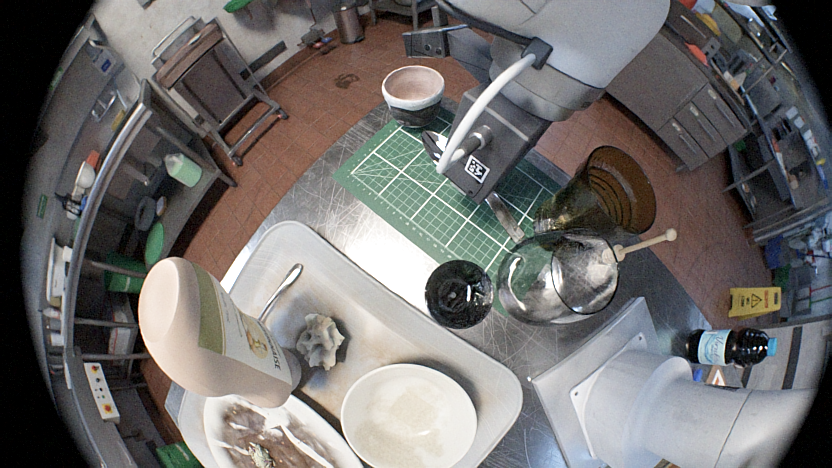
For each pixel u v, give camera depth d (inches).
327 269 9.58
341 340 8.18
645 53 34.21
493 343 9.05
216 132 48.67
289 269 9.67
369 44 65.83
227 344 3.74
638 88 44.11
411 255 10.02
